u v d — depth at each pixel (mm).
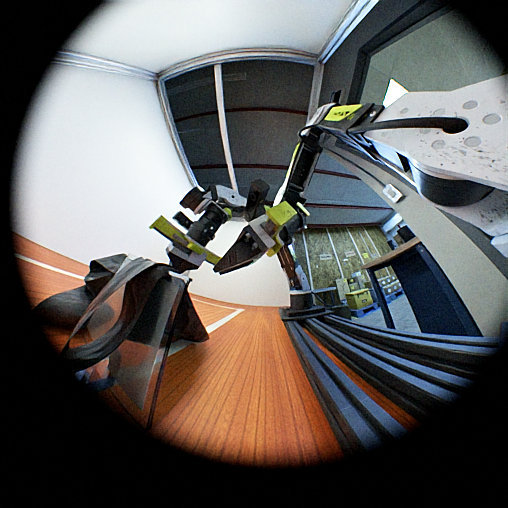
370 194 2867
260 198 183
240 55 224
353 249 3377
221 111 435
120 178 210
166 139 424
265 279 691
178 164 574
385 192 439
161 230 118
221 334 130
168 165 488
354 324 117
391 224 3382
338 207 3130
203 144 1829
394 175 394
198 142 1779
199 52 169
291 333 135
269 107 1441
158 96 263
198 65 223
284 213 104
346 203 3029
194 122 1468
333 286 2108
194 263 156
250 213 220
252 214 217
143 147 294
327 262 3025
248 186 2595
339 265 2903
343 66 550
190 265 149
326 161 2186
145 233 343
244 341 120
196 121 1463
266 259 822
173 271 73
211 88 1092
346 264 2928
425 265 313
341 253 3270
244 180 2568
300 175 287
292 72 1007
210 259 199
